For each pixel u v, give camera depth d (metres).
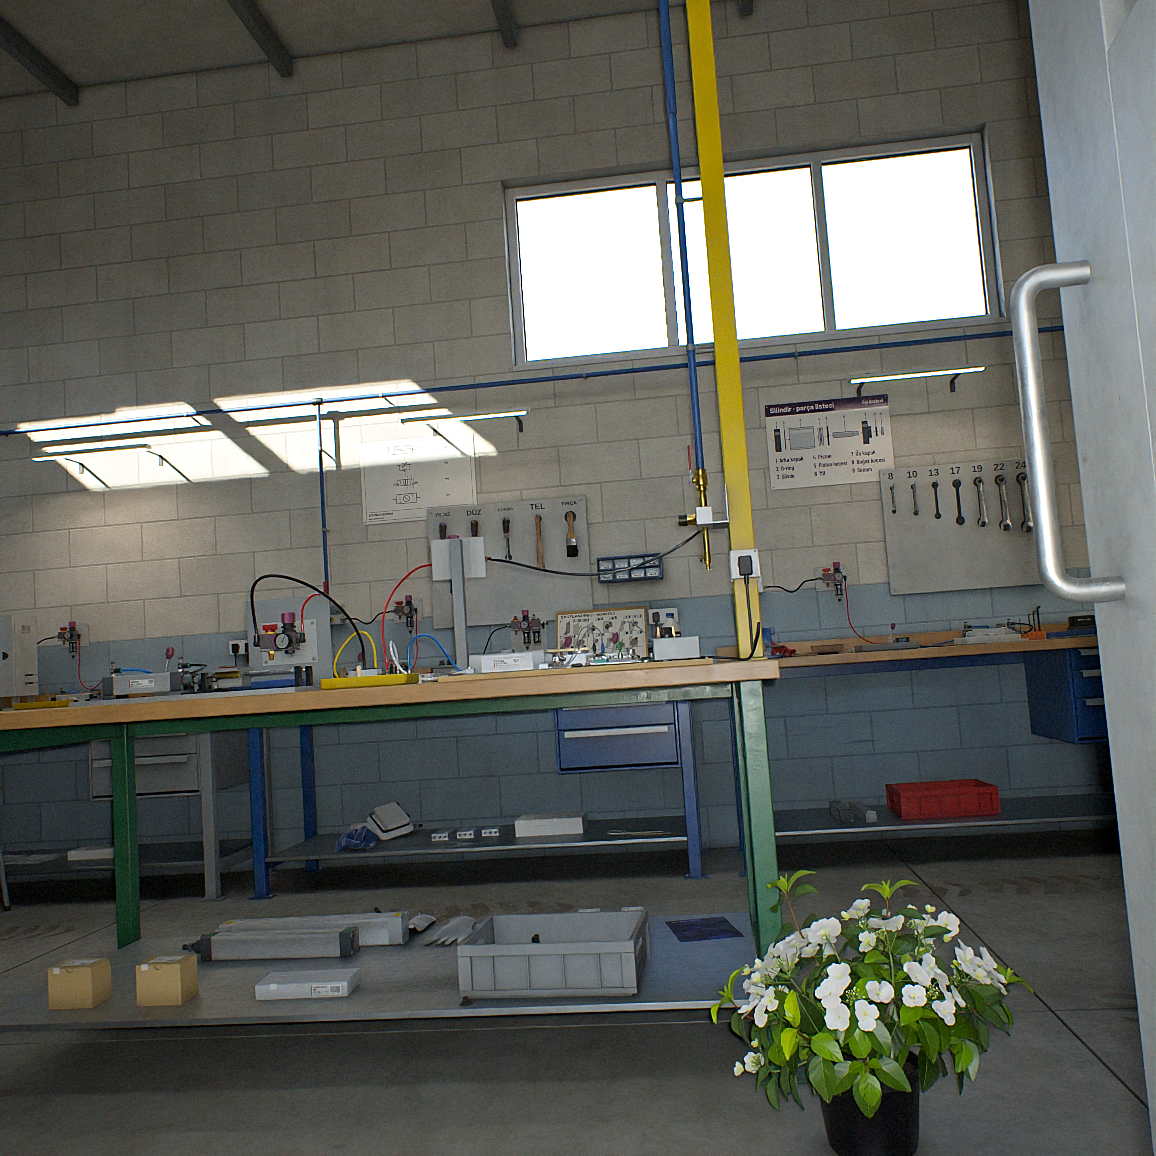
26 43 5.389
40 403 5.724
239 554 5.532
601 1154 1.982
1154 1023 0.835
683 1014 2.741
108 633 5.583
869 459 5.195
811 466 5.225
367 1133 2.146
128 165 5.769
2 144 5.865
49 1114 2.362
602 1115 2.155
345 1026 2.832
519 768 5.283
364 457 5.490
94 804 5.522
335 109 5.655
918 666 5.016
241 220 5.670
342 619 5.374
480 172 5.537
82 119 5.821
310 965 2.812
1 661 5.327
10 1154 2.163
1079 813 4.384
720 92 5.422
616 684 2.316
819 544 5.197
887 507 5.155
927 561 5.115
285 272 5.619
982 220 5.317
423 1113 2.227
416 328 5.514
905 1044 1.856
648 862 4.892
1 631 5.339
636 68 5.482
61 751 5.564
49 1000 2.571
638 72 5.479
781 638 5.184
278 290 5.616
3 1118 2.357
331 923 2.989
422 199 5.562
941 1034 1.876
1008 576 5.066
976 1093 2.138
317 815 5.382
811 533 5.205
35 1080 2.583
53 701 4.839
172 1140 2.177
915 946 1.954
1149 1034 0.848
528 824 4.803
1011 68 5.262
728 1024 2.643
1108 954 3.005
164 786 4.759
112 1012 2.509
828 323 5.367
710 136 2.812
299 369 5.570
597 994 2.375
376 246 5.572
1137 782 0.830
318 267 5.600
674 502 5.293
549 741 5.276
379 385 5.514
